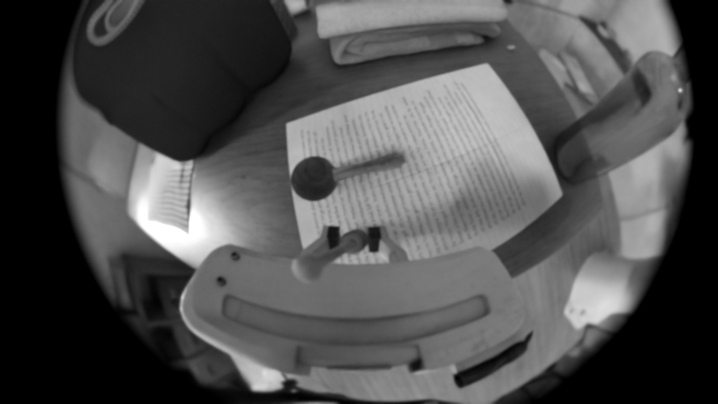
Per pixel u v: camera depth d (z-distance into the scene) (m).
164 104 0.120
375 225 0.151
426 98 0.208
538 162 0.151
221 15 0.132
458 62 0.231
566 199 0.122
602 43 0.298
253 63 0.201
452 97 0.205
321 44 0.285
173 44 0.101
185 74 0.128
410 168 0.173
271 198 0.172
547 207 0.126
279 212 0.164
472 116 0.190
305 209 0.164
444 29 0.220
